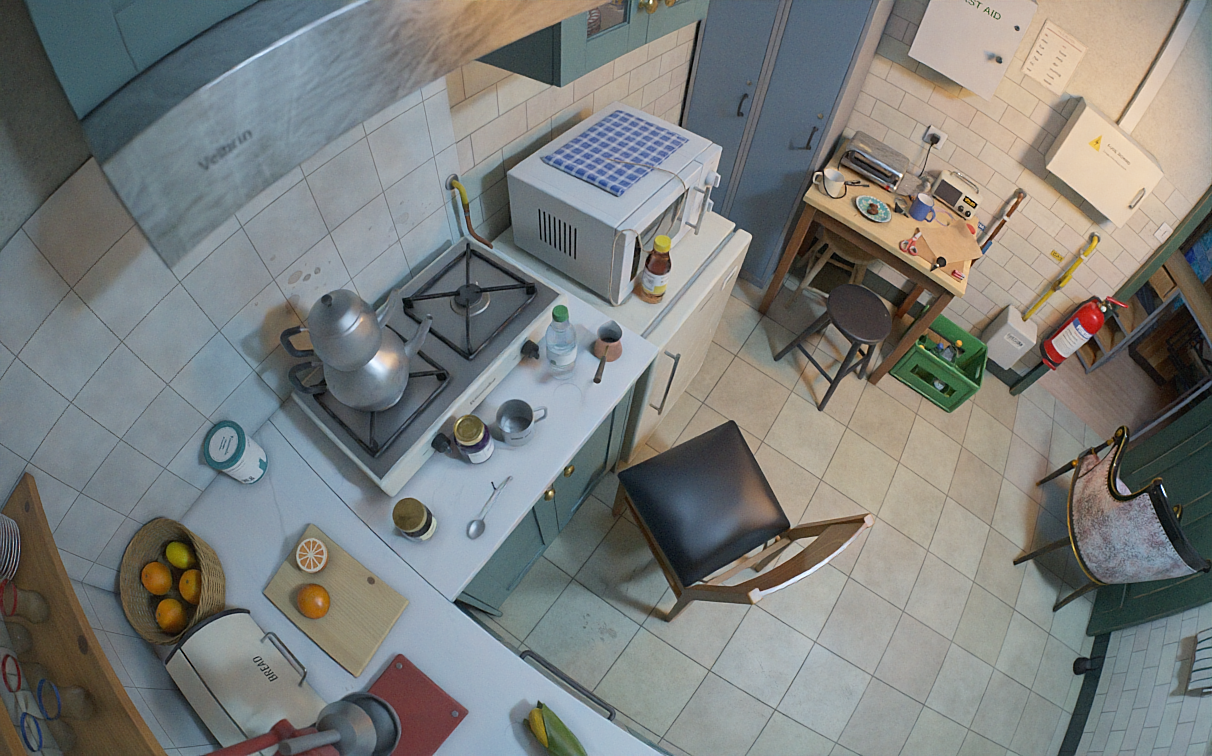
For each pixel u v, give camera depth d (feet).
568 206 3.731
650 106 5.832
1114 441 5.113
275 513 3.063
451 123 3.415
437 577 2.992
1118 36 2.982
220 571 2.738
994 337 6.829
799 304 8.164
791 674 5.373
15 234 1.127
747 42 5.213
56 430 1.714
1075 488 5.369
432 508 3.211
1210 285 5.834
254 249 2.579
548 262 4.462
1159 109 3.131
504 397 3.650
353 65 1.135
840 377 6.654
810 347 7.748
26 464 1.543
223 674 2.132
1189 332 6.839
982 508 6.539
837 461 6.817
